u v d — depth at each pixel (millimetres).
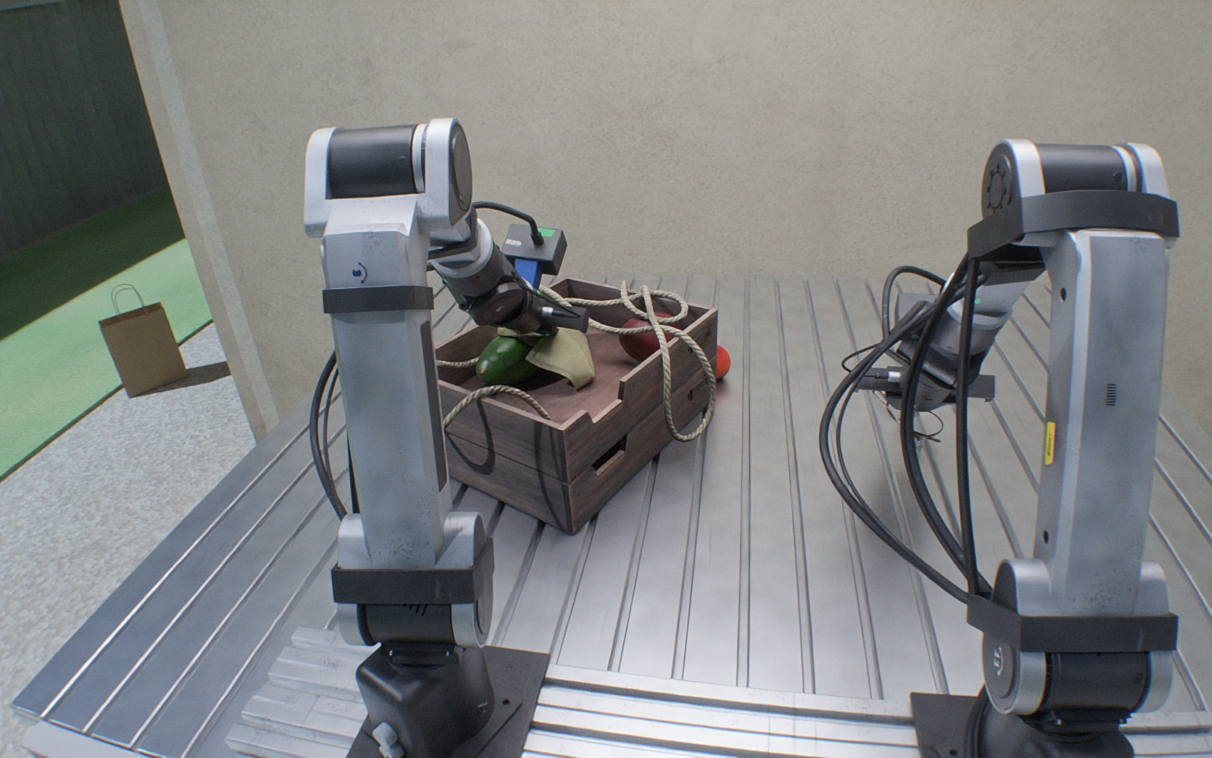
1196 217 1389
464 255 577
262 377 2065
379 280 390
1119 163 375
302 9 1514
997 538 700
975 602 410
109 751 542
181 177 1778
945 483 785
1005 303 527
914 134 1430
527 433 722
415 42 1513
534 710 522
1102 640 351
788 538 727
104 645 644
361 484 424
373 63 1551
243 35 1564
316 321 1930
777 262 1621
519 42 1478
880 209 1520
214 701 586
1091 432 351
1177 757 430
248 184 1756
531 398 789
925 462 821
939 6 1302
